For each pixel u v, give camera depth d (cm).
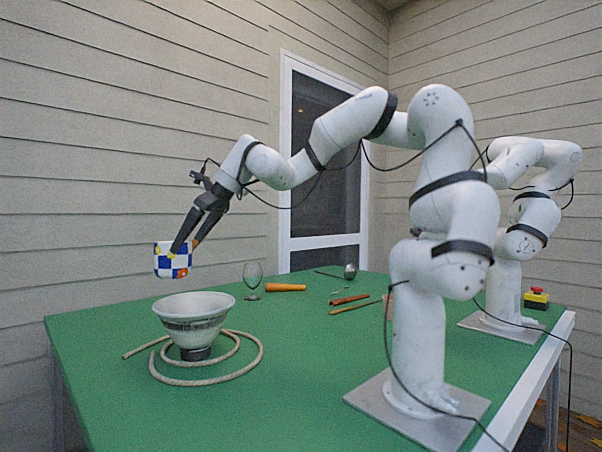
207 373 71.3
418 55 241.1
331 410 58.7
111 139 124.6
